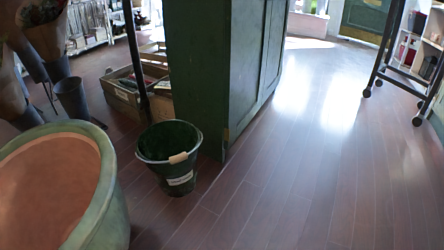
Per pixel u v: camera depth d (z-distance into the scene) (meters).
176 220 0.518
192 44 0.499
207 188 0.614
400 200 0.506
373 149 0.730
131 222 0.501
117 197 0.309
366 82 1.334
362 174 0.626
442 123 0.717
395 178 0.588
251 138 0.814
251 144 0.784
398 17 0.943
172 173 0.485
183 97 0.627
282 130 0.855
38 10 0.458
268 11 0.604
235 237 0.478
